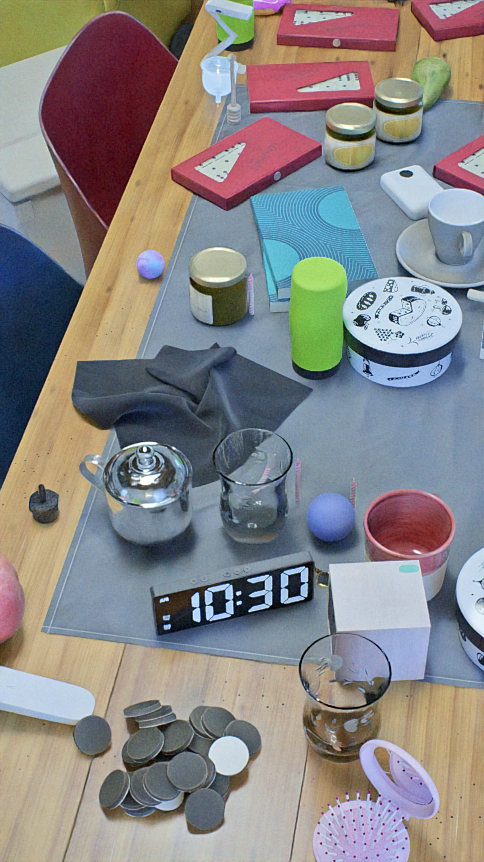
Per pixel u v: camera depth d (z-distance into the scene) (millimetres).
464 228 1607
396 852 1093
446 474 1427
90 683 1244
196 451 1458
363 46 2094
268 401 1513
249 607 1286
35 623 1296
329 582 1244
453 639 1270
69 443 1474
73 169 2050
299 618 1292
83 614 1301
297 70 2013
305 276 1459
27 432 1488
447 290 1654
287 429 1481
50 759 1185
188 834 1130
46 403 1522
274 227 1704
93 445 1471
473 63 2063
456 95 1994
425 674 1242
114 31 2159
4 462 1845
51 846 1124
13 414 1859
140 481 1299
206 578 1248
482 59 2072
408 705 1219
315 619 1291
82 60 2093
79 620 1296
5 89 2624
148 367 1548
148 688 1238
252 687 1237
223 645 1271
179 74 2056
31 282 1804
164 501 1302
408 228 1712
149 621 1293
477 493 1406
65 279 1823
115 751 1190
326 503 1333
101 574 1337
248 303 1643
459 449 1453
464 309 1626
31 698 1196
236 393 1523
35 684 1207
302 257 1657
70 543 1369
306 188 1821
